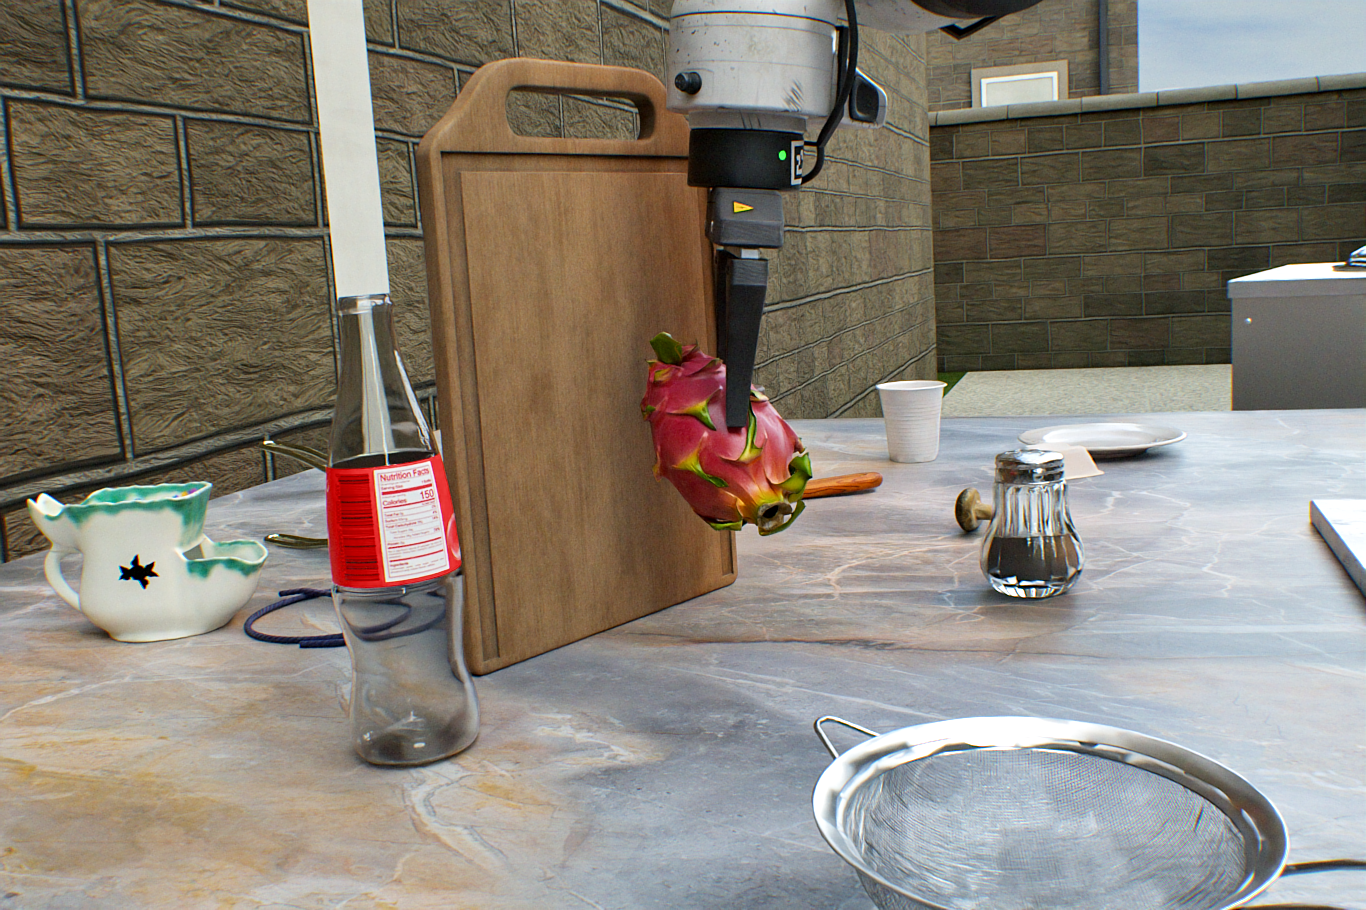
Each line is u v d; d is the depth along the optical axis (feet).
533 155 2.287
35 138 4.536
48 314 4.585
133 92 4.999
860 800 1.380
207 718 2.132
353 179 6.460
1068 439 4.262
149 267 5.074
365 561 1.803
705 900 1.430
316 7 6.169
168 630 2.618
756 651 2.305
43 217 4.568
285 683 2.291
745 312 2.085
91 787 1.865
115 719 2.155
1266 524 3.010
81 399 4.730
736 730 1.931
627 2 10.196
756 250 2.050
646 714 2.023
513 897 1.464
